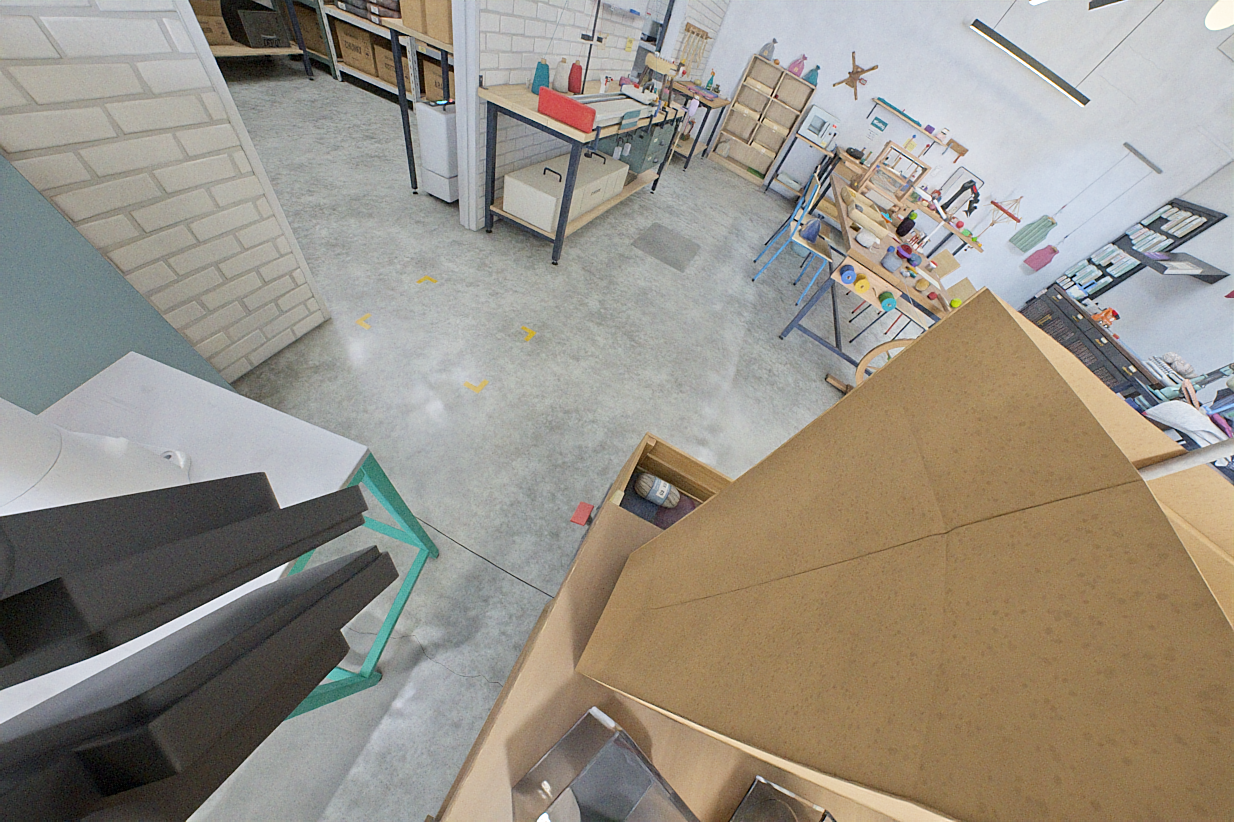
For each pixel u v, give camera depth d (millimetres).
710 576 167
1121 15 2400
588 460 1391
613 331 1835
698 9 2863
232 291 953
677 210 3037
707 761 245
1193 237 2721
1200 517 83
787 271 3082
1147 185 3011
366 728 764
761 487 151
